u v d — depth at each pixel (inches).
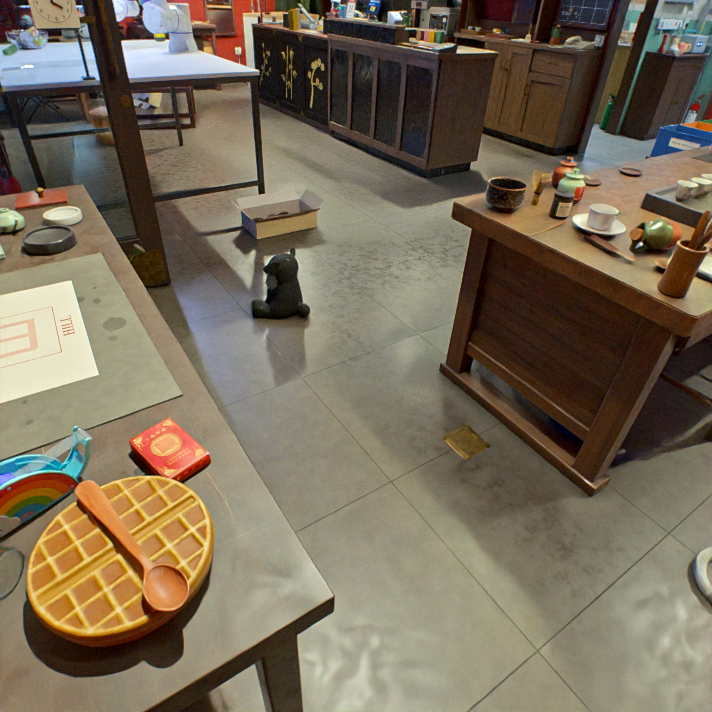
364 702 42.43
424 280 103.66
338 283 101.21
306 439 66.74
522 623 48.31
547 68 175.70
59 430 25.46
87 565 18.44
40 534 20.85
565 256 50.72
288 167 161.83
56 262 40.01
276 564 20.26
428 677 44.19
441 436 68.14
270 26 212.64
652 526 57.72
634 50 201.87
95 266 39.69
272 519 21.95
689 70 203.57
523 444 67.51
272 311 88.53
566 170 65.49
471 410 72.54
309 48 191.64
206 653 17.45
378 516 57.55
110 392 27.92
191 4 256.08
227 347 82.46
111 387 28.26
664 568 53.46
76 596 17.46
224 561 20.27
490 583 51.51
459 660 45.42
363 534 55.59
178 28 129.76
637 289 45.45
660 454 66.92
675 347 49.34
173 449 23.98
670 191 63.58
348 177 155.89
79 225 46.26
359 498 59.46
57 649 17.30
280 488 60.17
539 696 43.23
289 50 204.42
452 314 93.42
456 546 54.82
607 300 51.66
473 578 51.89
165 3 123.46
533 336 62.35
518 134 193.89
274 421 69.20
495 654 45.94
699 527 57.79
